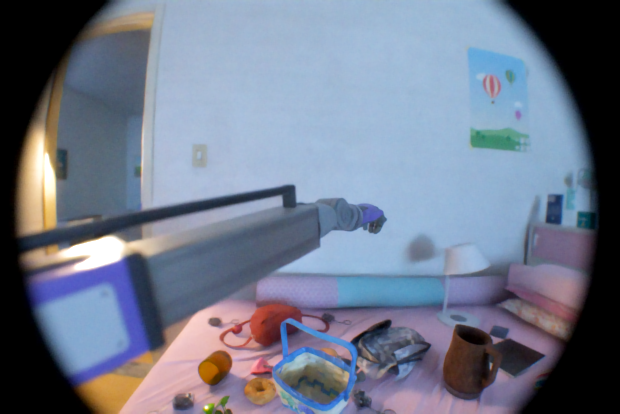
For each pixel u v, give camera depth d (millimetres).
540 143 1395
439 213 1386
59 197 3267
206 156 1284
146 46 2450
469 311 1191
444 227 1394
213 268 268
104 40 2208
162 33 1221
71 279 160
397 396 656
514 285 1081
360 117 1320
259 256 321
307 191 1333
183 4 1214
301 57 1278
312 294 1175
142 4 1196
